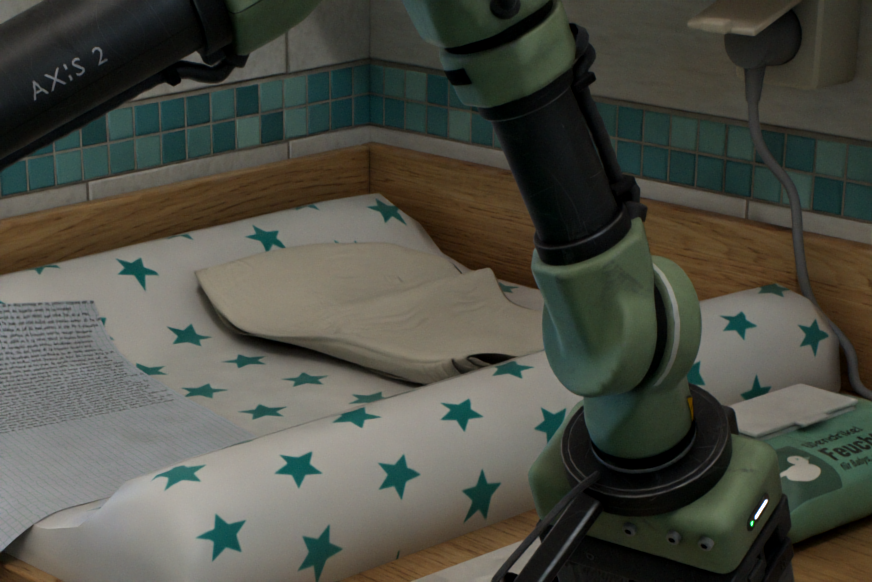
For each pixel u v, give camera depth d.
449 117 1.720
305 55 1.732
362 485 1.182
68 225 1.605
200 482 1.137
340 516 1.175
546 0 0.775
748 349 1.376
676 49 1.525
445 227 1.728
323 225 1.660
